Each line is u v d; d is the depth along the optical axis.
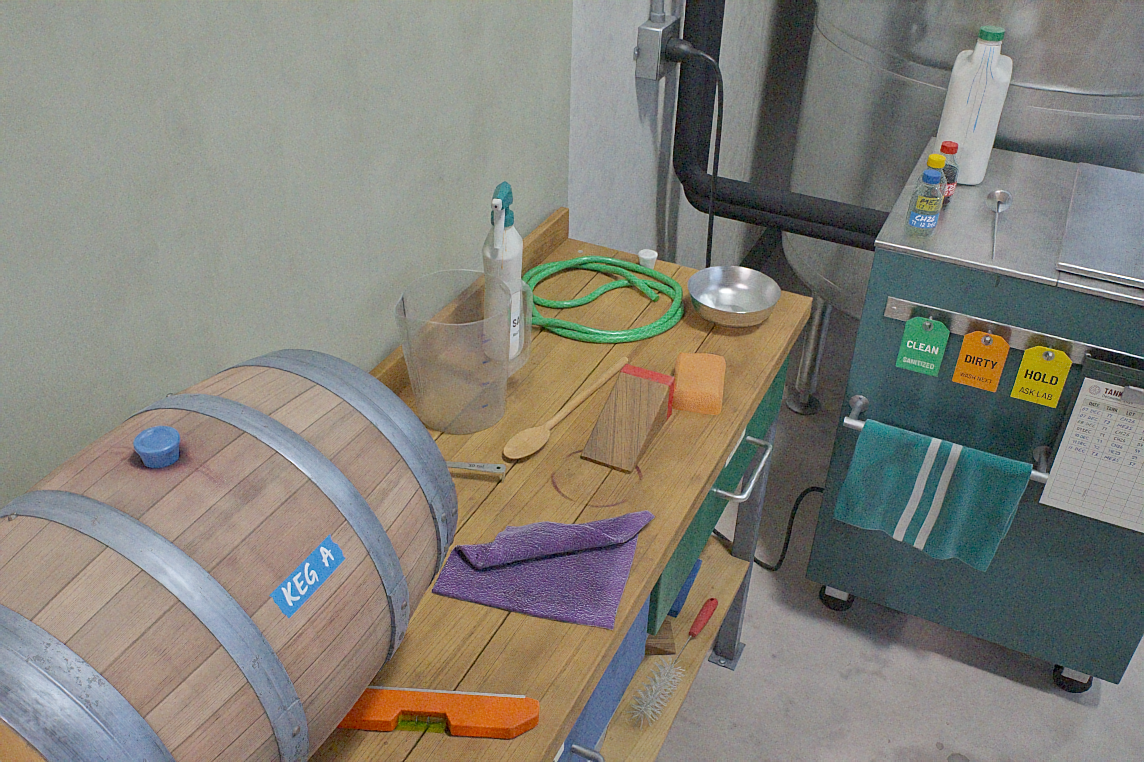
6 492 0.969
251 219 1.176
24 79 0.871
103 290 1.009
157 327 1.088
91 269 0.989
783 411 3.002
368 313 1.449
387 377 1.477
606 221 2.188
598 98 1.975
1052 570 2.016
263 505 0.806
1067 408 1.802
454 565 1.234
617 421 1.426
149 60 0.985
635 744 1.723
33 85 0.880
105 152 0.967
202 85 1.054
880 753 2.072
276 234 1.222
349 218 1.347
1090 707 2.177
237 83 1.098
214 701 0.733
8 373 0.936
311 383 0.928
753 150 3.146
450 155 1.535
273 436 0.853
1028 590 2.063
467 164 1.588
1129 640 2.020
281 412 0.881
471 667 1.120
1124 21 2.027
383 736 1.045
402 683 1.098
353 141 1.310
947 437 1.968
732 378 1.577
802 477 2.763
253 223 1.181
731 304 1.749
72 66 0.910
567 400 1.523
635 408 1.433
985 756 2.073
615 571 1.232
